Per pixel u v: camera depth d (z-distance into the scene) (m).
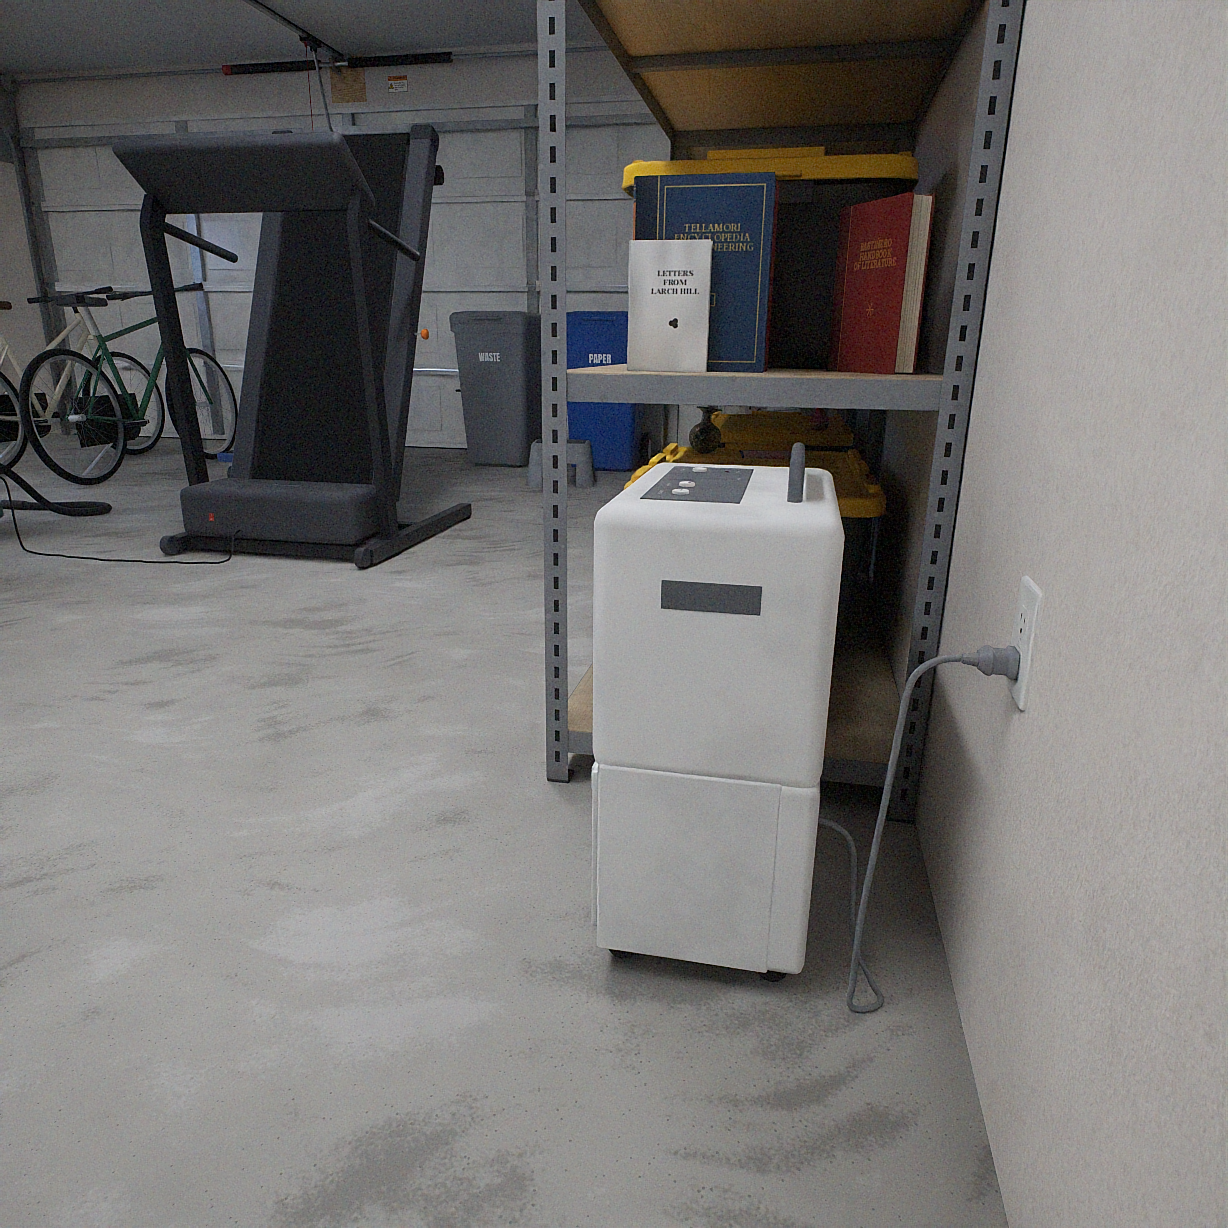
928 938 1.096
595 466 5.050
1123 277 0.638
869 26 1.486
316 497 2.829
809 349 1.586
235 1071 0.885
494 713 1.745
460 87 5.365
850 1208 0.751
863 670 1.722
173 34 5.135
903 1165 0.792
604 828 0.968
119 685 1.863
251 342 3.226
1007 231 1.033
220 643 2.127
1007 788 0.846
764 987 1.009
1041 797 0.738
